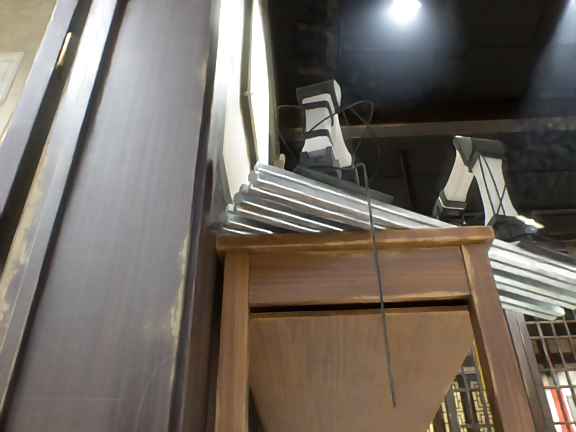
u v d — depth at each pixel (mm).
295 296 973
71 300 726
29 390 657
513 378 869
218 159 1073
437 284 977
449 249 1018
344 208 974
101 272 750
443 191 1644
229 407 857
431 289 972
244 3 1774
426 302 1197
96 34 1062
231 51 1376
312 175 964
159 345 685
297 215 994
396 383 1266
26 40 2626
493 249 1107
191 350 707
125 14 1097
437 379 1251
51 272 752
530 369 3190
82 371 669
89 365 673
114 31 1065
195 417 769
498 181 1397
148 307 716
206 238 846
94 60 993
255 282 992
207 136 912
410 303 1199
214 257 981
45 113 972
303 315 994
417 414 1449
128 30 1066
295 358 1139
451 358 1157
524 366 3200
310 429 1534
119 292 731
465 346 1109
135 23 1078
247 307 958
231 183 1278
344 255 1019
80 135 889
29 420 637
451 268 995
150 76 984
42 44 1039
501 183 1394
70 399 649
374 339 1074
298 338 1062
